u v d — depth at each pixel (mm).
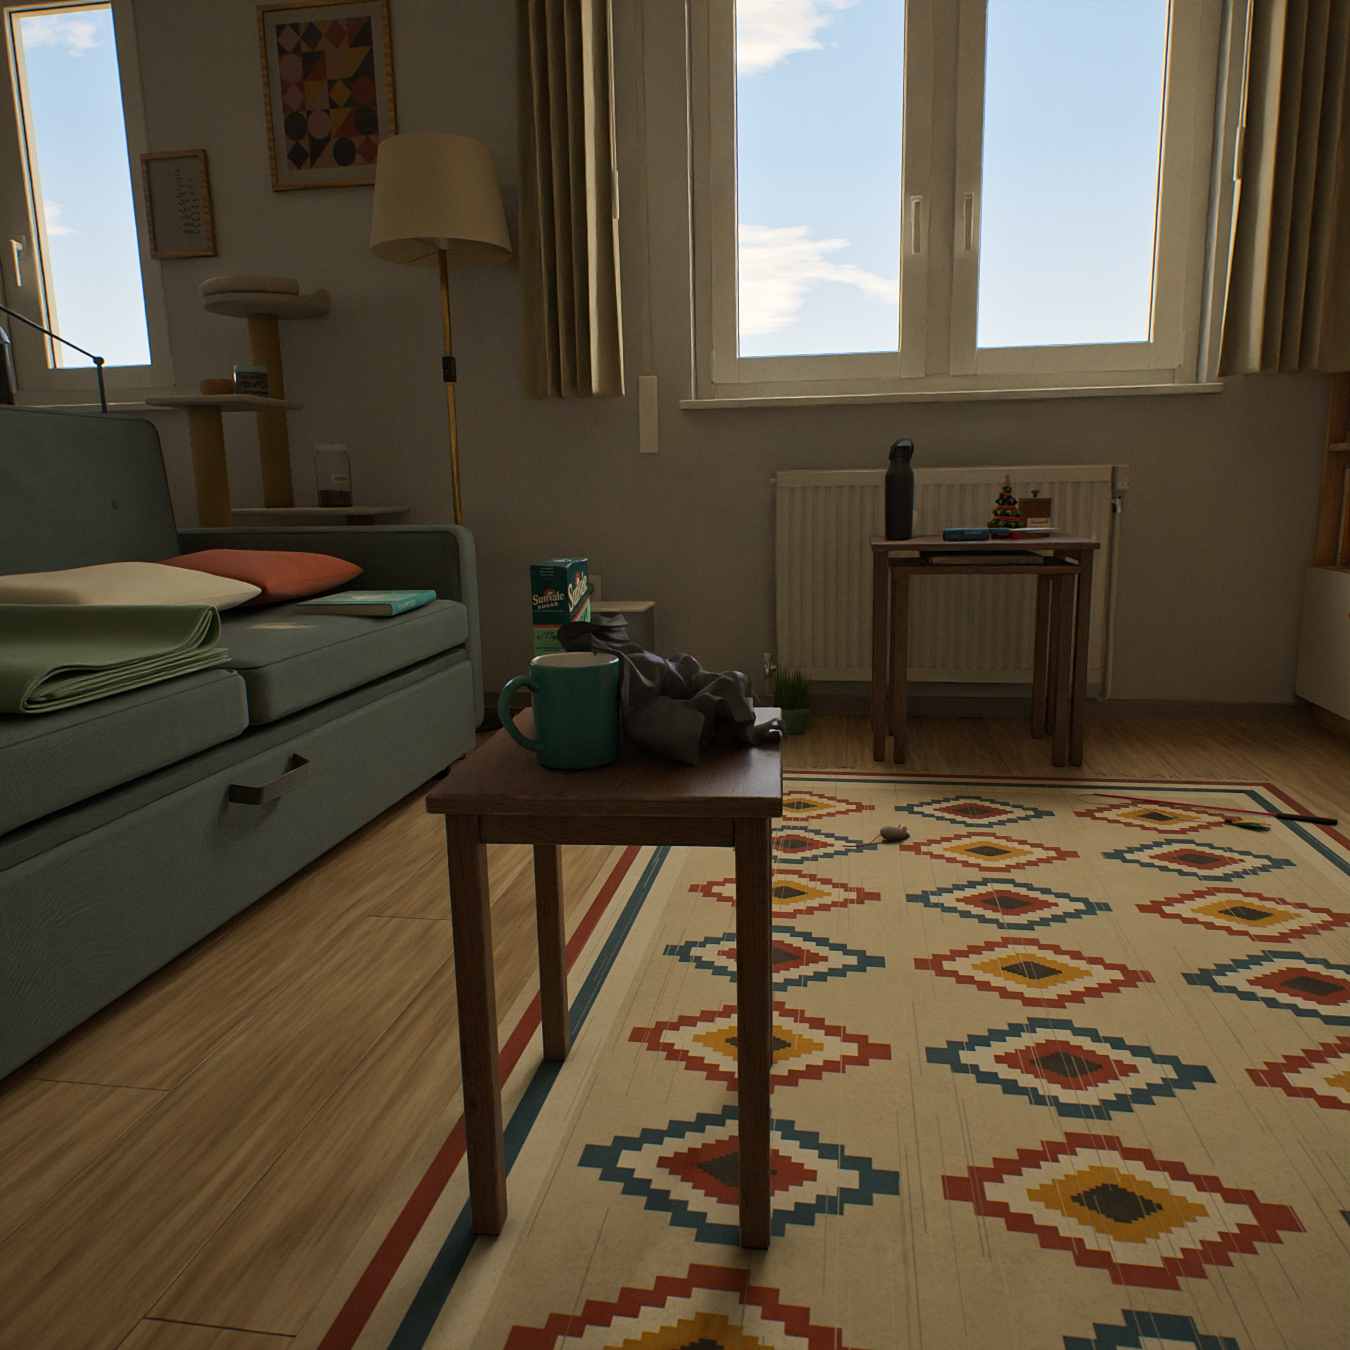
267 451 3003
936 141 2785
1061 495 2731
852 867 1810
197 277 3108
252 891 1576
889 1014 1309
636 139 2832
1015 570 2348
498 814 844
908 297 2851
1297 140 2461
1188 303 2759
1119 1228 929
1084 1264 887
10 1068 1124
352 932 1595
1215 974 1398
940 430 2845
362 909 1682
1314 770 2365
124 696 1332
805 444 2910
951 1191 981
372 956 1512
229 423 3178
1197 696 2865
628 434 2985
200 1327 844
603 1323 834
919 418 2848
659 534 3025
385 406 3087
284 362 3113
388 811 2193
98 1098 1168
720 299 2933
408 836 2032
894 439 2869
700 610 3047
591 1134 1078
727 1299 856
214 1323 848
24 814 1134
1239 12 2549
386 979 1440
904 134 2779
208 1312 860
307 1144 1078
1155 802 2139
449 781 882
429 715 2231
